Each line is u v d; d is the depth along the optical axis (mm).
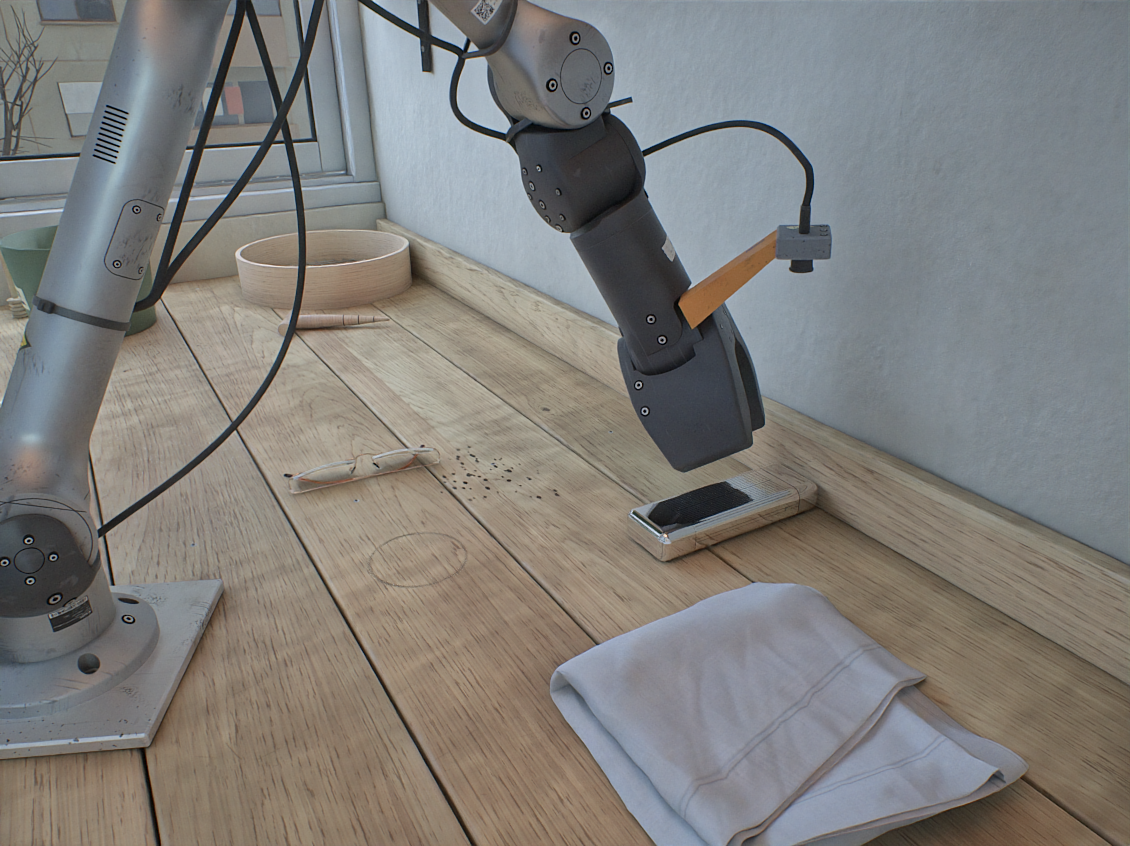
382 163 1473
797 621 528
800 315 692
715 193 748
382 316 1193
